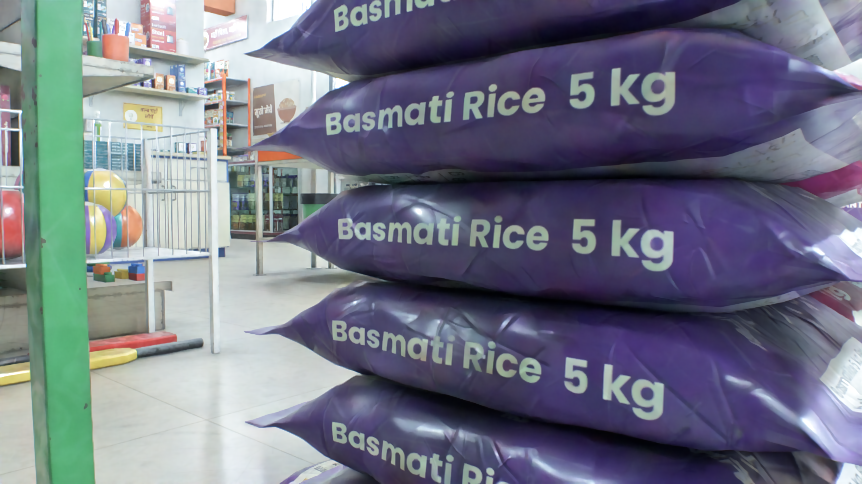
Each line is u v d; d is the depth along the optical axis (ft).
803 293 0.983
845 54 1.389
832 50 1.324
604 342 1.091
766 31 1.113
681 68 0.959
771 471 1.131
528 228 1.183
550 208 1.146
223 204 16.423
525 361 1.192
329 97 1.506
